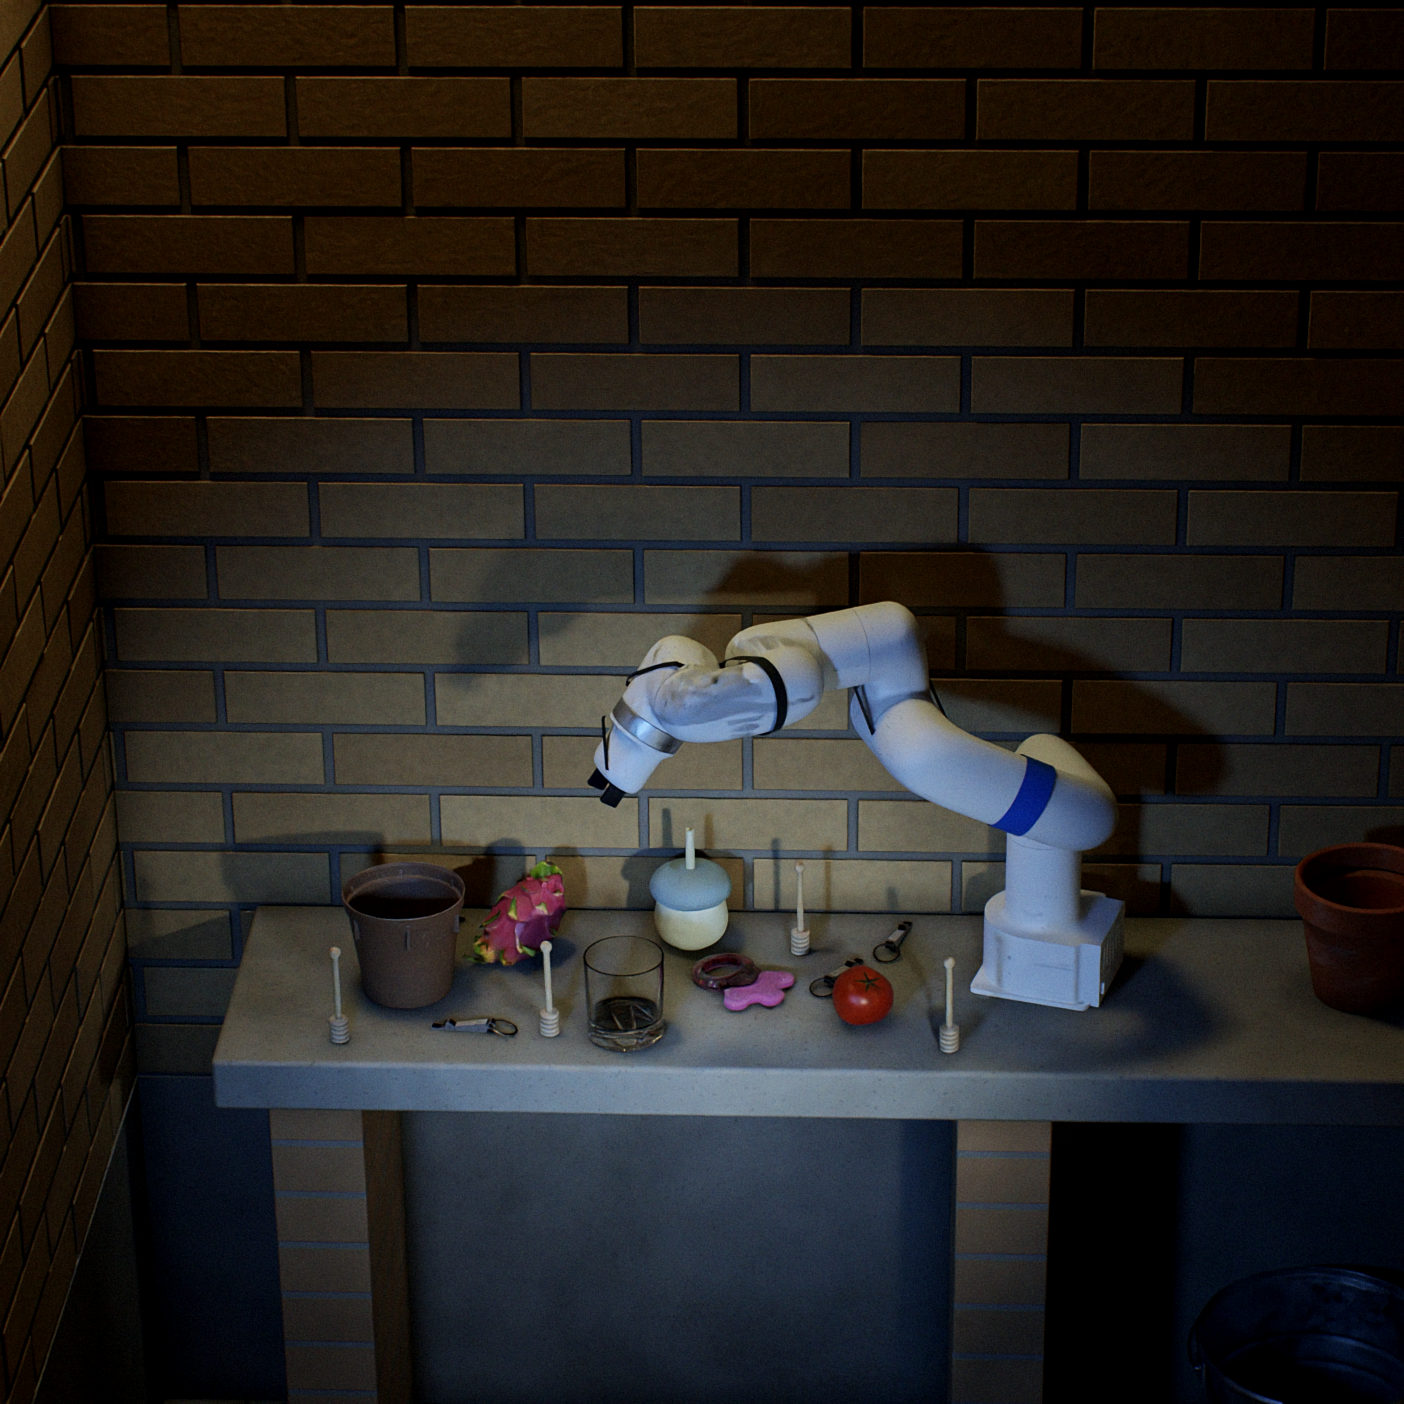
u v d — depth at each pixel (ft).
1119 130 13.871
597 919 15.210
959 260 14.099
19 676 13.524
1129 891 15.150
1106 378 14.262
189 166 14.088
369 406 14.445
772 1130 15.676
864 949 14.990
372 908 14.799
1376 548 14.508
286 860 15.262
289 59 13.902
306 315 14.306
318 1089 14.379
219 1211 15.961
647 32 13.798
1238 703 14.791
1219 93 13.794
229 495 14.624
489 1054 14.370
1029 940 14.542
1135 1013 14.565
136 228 14.195
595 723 14.949
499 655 14.851
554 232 14.129
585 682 14.881
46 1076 14.033
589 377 14.355
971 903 15.207
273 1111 14.583
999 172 13.955
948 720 13.915
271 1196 15.919
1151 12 13.683
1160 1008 14.593
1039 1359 14.891
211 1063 15.671
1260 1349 15.638
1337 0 13.645
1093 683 14.785
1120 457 14.392
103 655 14.930
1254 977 14.778
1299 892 14.428
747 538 14.609
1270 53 13.726
